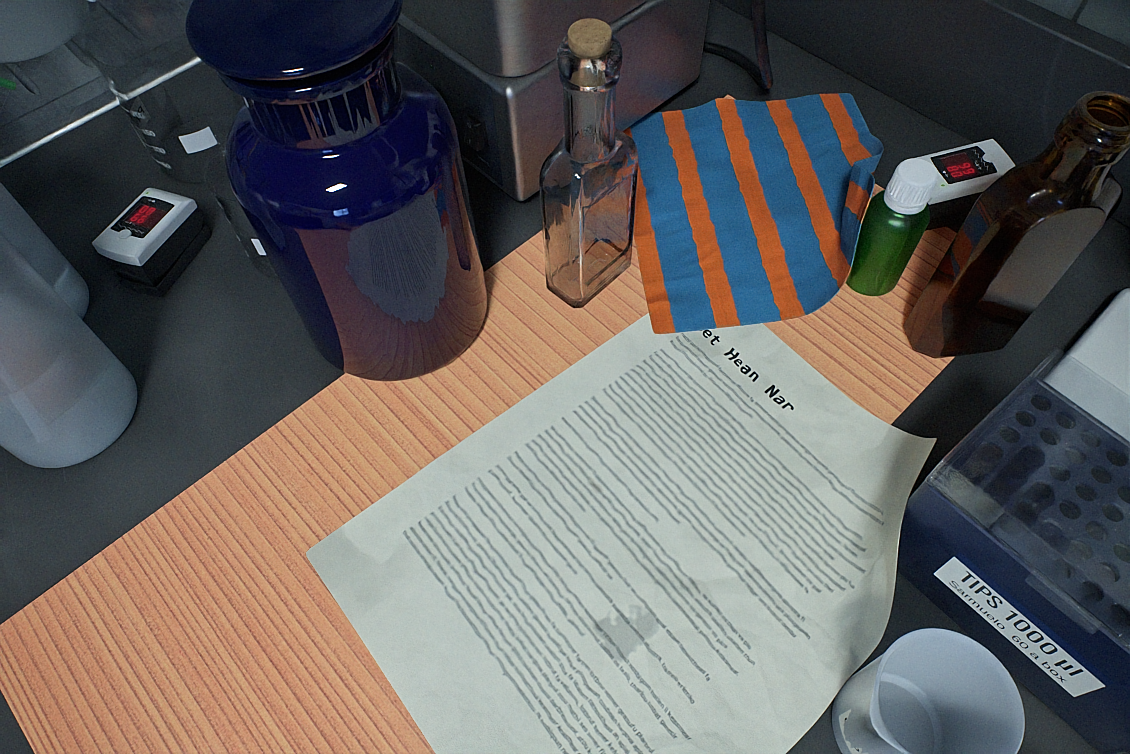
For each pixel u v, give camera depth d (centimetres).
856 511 40.1
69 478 42.7
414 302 39.4
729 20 61.6
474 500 41.2
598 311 47.4
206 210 52.7
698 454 42.2
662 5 47.9
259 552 40.2
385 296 38.2
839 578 38.4
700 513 40.5
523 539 40.0
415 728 35.6
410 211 34.9
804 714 35.3
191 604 38.9
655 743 35.0
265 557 40.0
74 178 54.7
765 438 42.6
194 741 35.6
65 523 41.4
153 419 44.5
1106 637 29.6
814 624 37.4
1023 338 45.6
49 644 38.1
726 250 49.2
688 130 54.8
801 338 45.9
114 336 47.6
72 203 53.5
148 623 38.5
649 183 52.0
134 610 38.8
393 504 41.3
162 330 47.7
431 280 39.0
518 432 43.2
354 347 41.7
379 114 33.2
